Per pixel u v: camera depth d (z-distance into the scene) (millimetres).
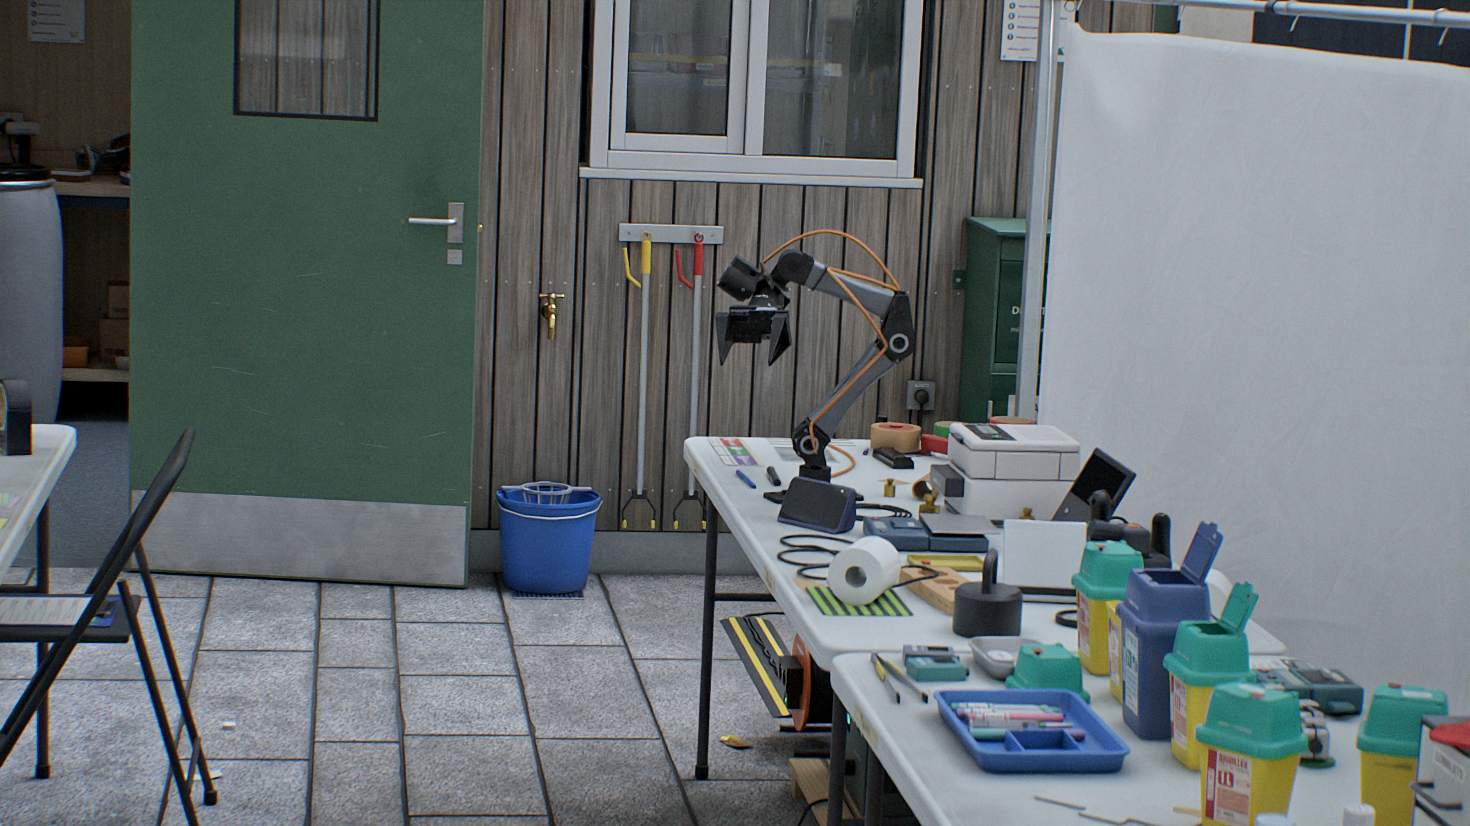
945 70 7718
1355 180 4371
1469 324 3930
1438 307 4032
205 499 7536
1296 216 4638
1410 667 4113
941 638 4233
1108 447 5788
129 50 10211
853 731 5595
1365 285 4318
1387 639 4199
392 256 7405
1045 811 3381
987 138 7770
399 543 7538
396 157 7359
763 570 4745
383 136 7350
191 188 7392
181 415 7499
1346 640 4368
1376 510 4252
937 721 3764
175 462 5099
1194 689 3550
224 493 7532
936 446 5780
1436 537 4028
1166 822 3342
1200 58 5179
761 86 7658
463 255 7397
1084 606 4061
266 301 7438
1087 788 3485
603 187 7639
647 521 7825
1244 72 4924
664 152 7669
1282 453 4684
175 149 7376
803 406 7830
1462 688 3932
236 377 7476
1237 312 4932
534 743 6139
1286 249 4683
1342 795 3504
